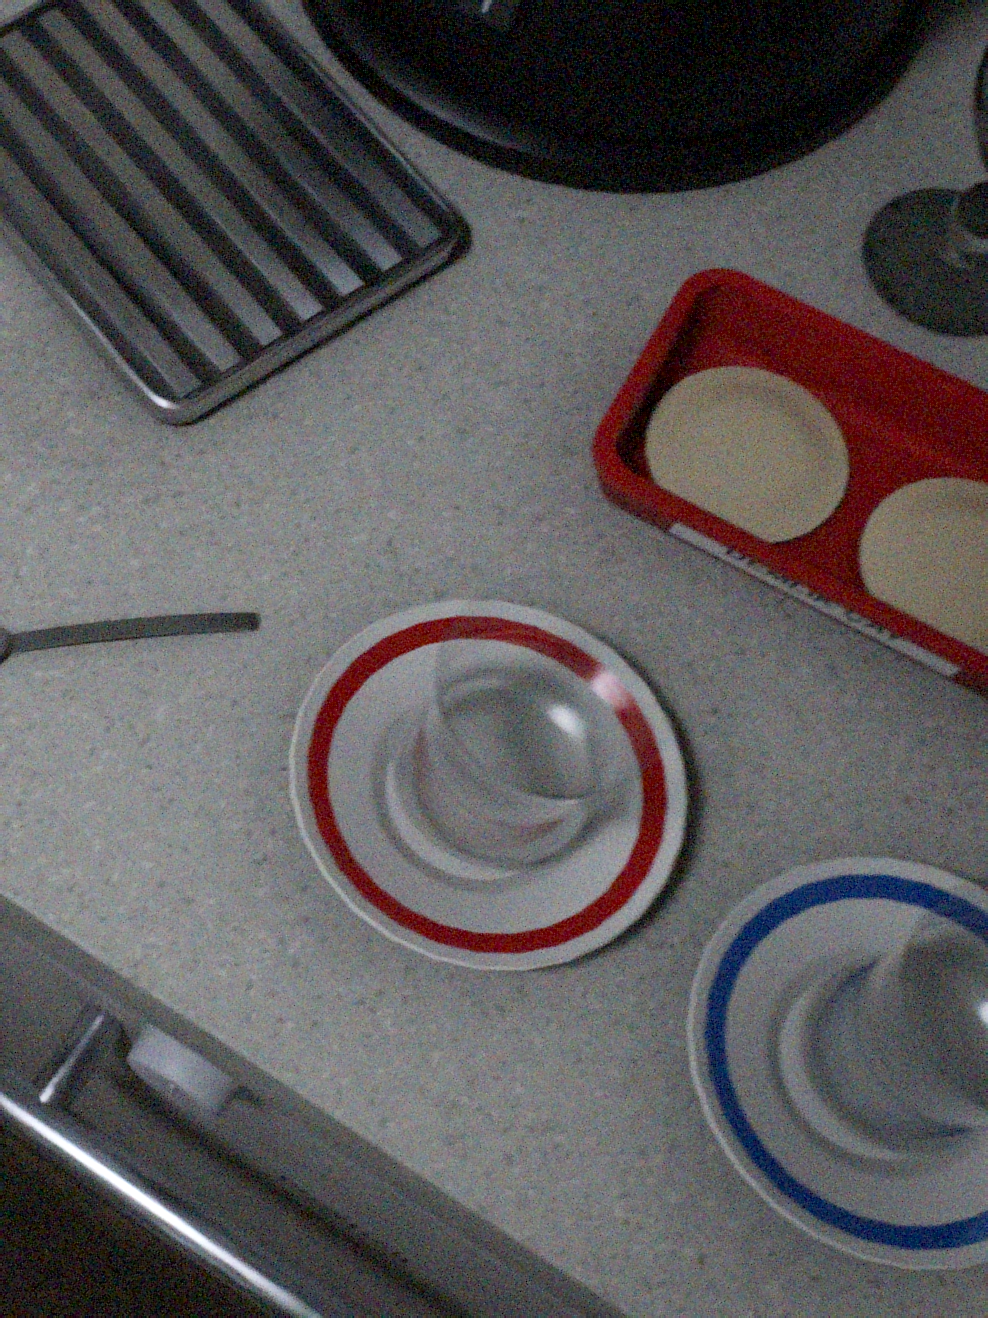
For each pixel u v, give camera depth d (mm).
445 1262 797
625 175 676
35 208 667
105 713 614
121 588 630
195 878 594
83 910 591
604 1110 569
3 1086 782
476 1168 563
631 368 662
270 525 639
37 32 707
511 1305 788
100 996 757
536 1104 570
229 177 686
